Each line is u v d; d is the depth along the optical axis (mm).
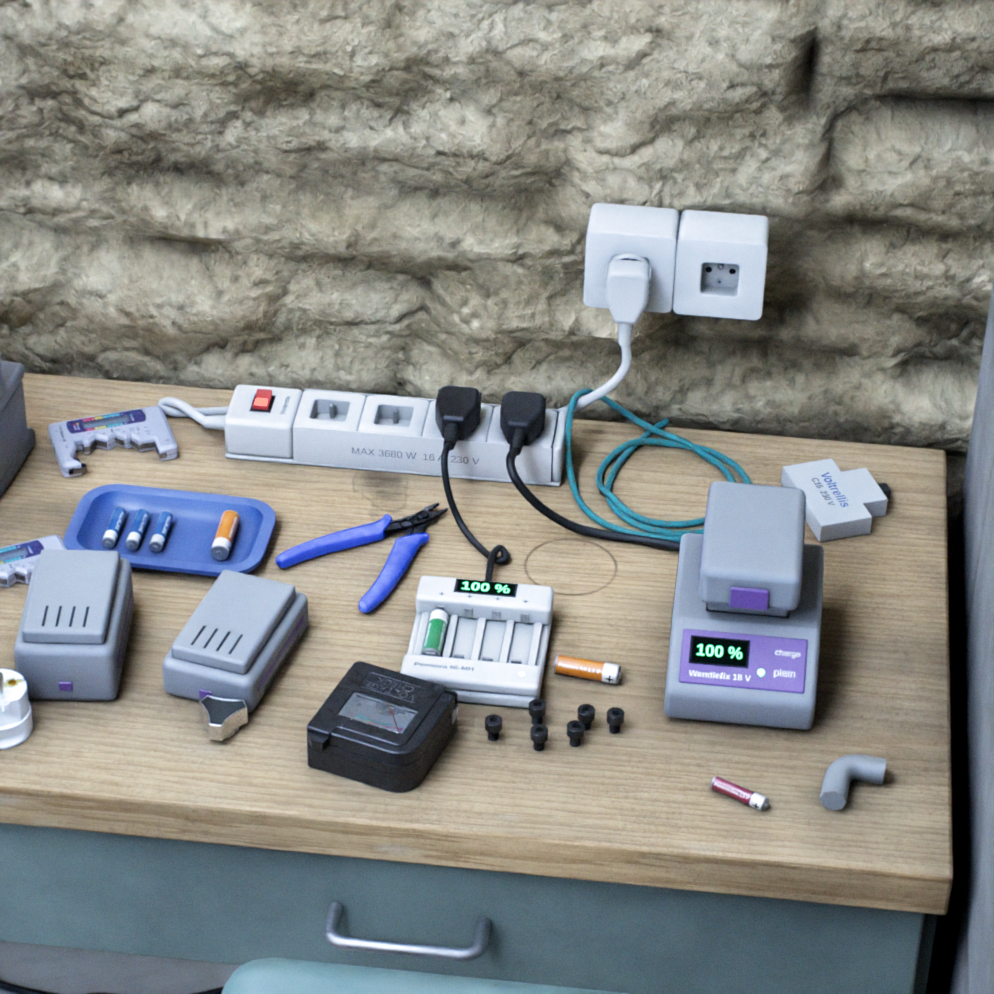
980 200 2241
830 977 2042
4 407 2247
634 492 2296
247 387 2337
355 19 2208
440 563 2215
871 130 2231
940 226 2264
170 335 2396
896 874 1945
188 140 2298
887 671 2118
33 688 2062
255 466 2315
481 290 2348
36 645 2044
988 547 2097
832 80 2209
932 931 2028
